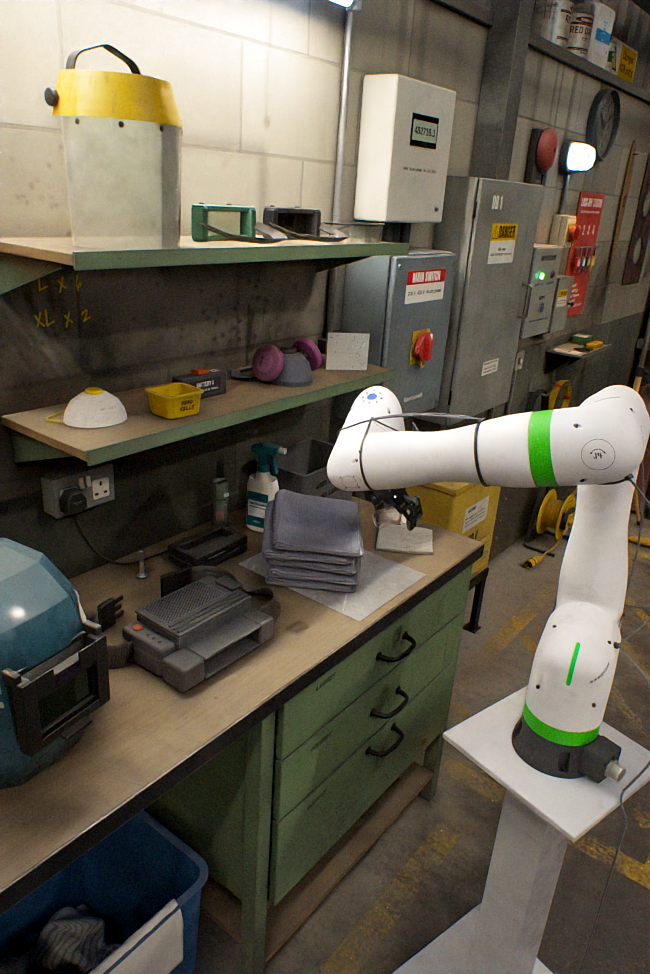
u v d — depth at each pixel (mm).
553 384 3736
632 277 4284
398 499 1540
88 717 1118
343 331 2131
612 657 1244
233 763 1436
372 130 1919
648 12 3553
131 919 1696
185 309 1645
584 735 1252
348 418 1368
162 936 1337
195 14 1445
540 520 3885
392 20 1925
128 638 1322
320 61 1758
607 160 3451
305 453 2125
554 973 1760
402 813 2188
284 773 1409
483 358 2628
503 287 2591
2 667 953
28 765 1032
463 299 2400
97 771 1090
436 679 1928
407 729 1865
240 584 1447
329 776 1578
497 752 1323
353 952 1777
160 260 1215
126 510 1677
